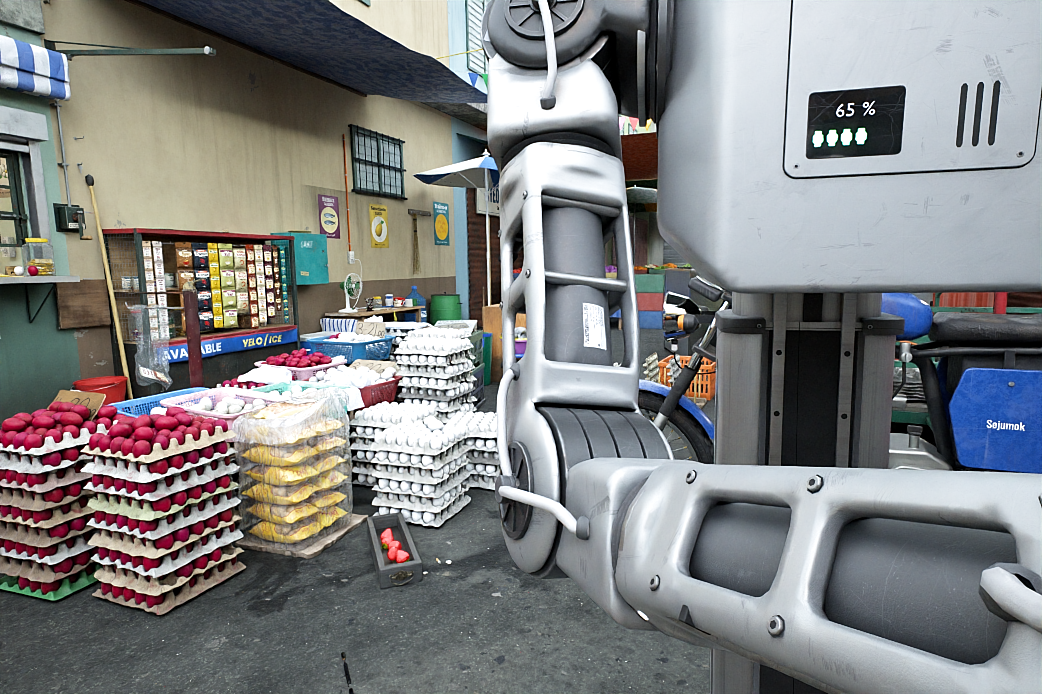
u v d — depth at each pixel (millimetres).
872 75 380
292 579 1955
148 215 4482
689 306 1902
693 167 422
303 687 1463
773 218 402
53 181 3920
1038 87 364
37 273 3606
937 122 376
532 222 394
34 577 1874
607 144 435
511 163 427
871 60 379
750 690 649
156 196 4534
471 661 1542
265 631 1686
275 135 5546
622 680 1468
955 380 1682
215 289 4655
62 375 4000
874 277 395
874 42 378
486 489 2691
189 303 3130
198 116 4832
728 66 397
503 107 427
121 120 4293
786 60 390
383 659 1556
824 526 176
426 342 2999
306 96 5886
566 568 307
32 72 3647
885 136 382
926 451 1673
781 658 170
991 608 127
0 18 3619
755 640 179
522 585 1893
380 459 2341
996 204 377
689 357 4728
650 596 230
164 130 4579
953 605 144
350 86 6151
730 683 660
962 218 381
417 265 7630
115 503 1810
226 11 3918
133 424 1830
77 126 4039
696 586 208
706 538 228
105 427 1990
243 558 2102
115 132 4257
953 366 1705
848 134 386
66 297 3953
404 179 7426
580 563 292
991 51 367
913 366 2085
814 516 179
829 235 397
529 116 420
